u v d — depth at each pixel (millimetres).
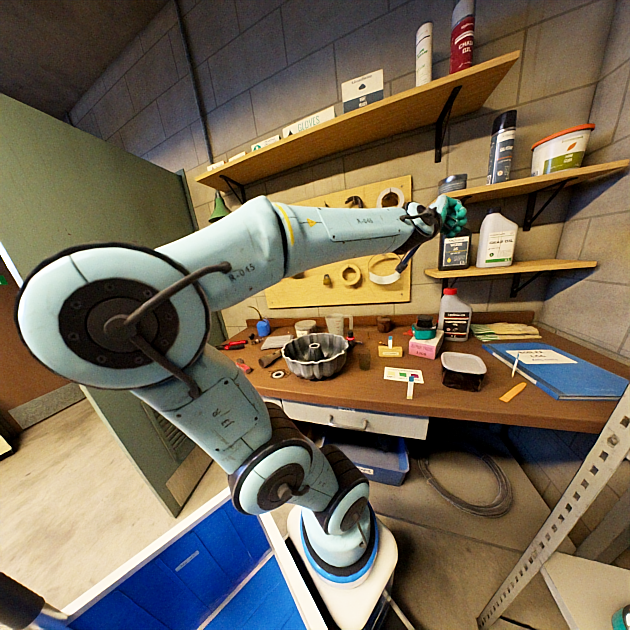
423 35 560
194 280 131
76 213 674
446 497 752
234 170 876
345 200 899
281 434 229
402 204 771
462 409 450
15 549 898
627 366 476
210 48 859
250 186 1045
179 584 469
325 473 297
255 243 168
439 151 714
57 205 623
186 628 509
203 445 184
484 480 808
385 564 381
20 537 948
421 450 964
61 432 1749
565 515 315
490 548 720
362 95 626
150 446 894
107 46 964
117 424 769
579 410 385
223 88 906
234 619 547
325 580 358
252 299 1316
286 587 601
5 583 266
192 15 830
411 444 1038
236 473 200
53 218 613
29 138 558
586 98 553
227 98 918
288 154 812
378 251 287
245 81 864
